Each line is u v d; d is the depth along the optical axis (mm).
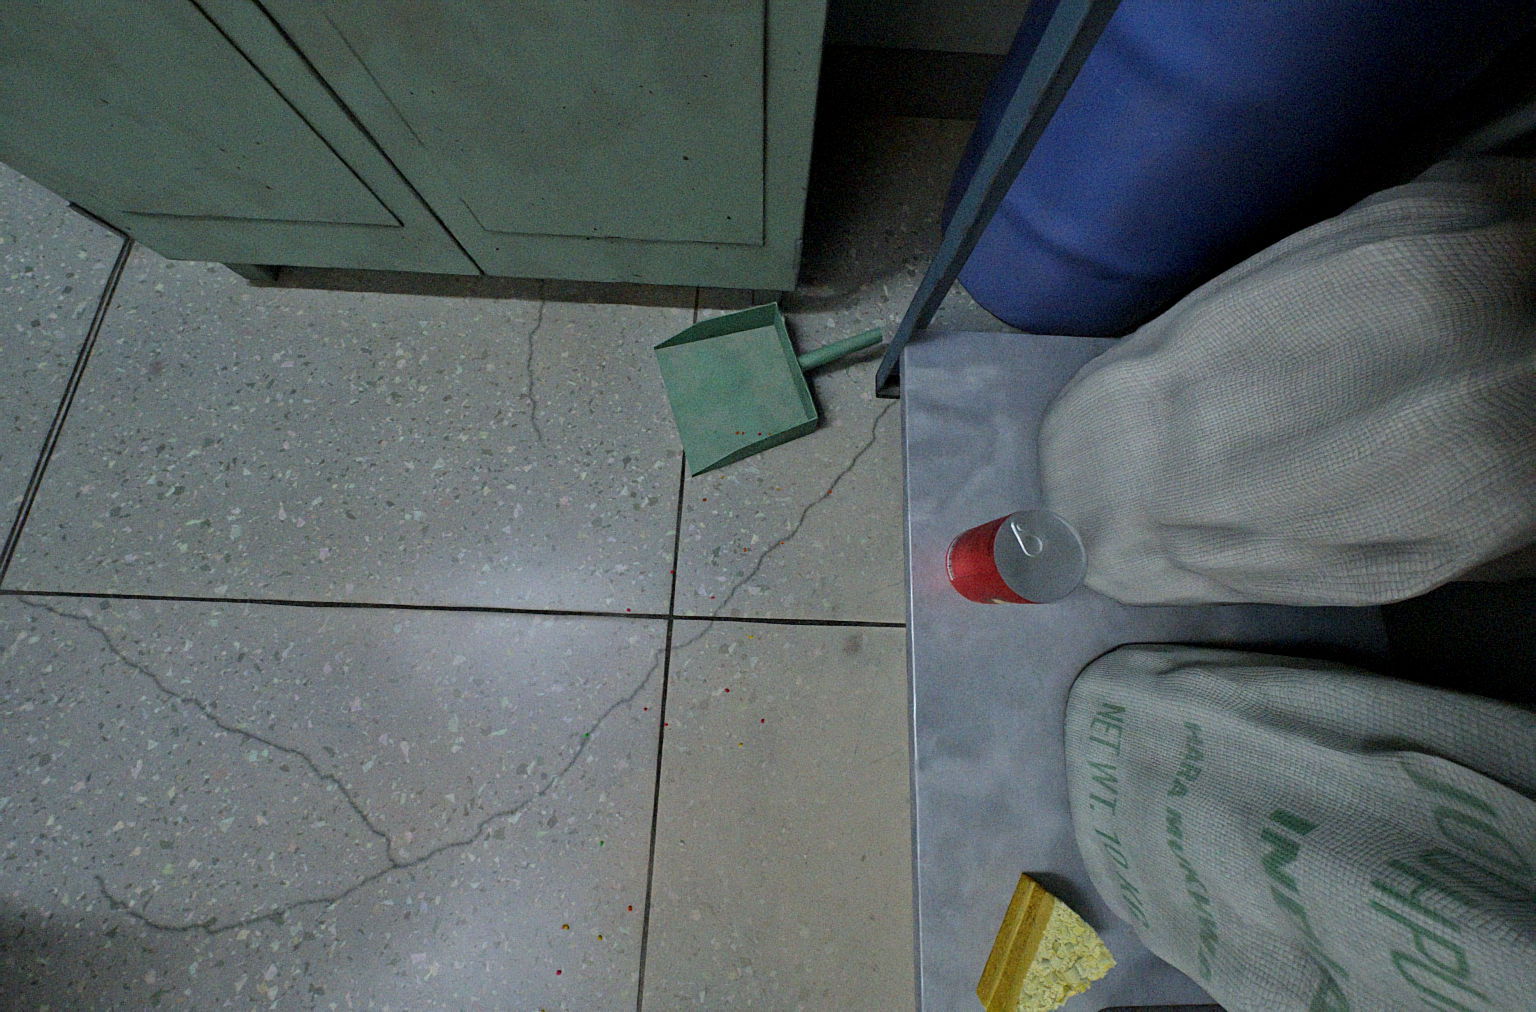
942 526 525
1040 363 573
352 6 347
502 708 593
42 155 479
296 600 615
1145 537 411
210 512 636
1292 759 295
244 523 634
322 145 456
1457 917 206
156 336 688
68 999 517
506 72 387
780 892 558
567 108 413
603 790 576
